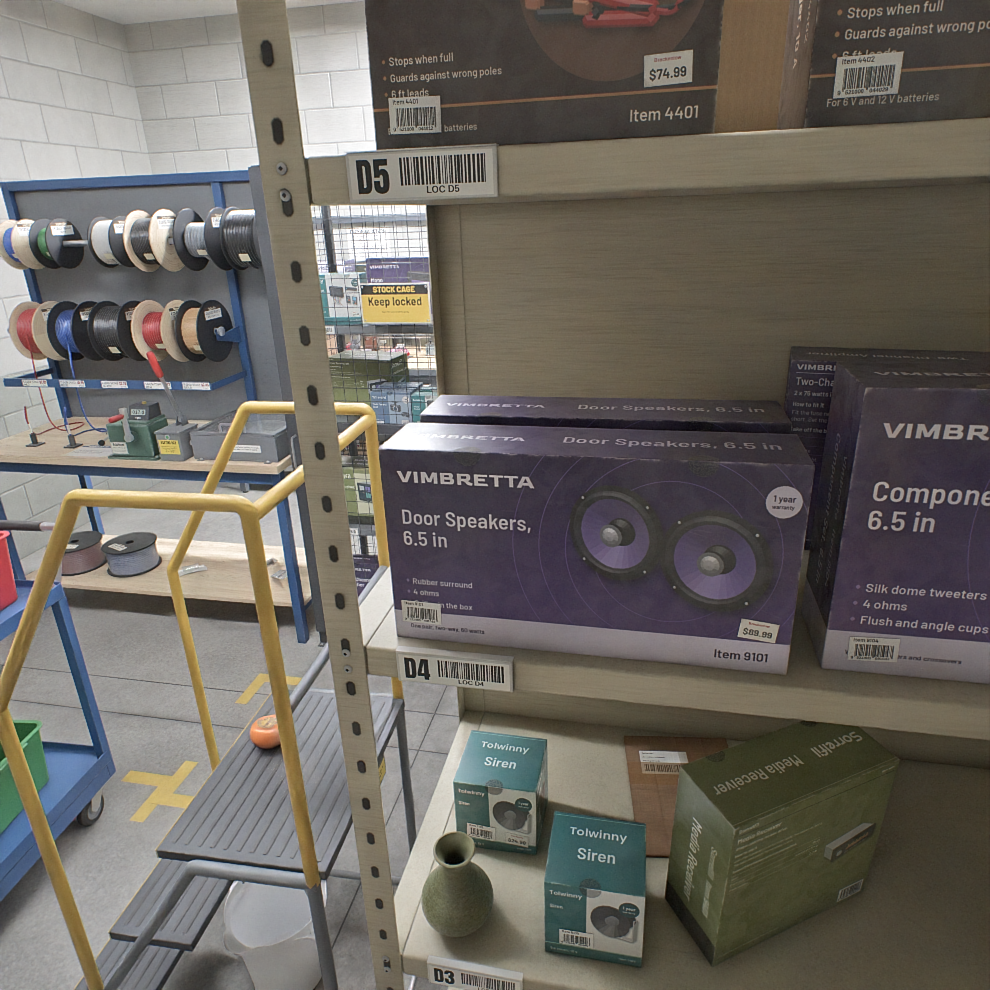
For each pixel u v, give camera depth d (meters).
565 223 0.947
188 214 2.962
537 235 0.960
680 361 0.982
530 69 0.502
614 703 1.211
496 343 1.026
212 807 1.389
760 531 0.592
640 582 0.633
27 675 3.035
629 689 0.653
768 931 0.855
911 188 0.853
